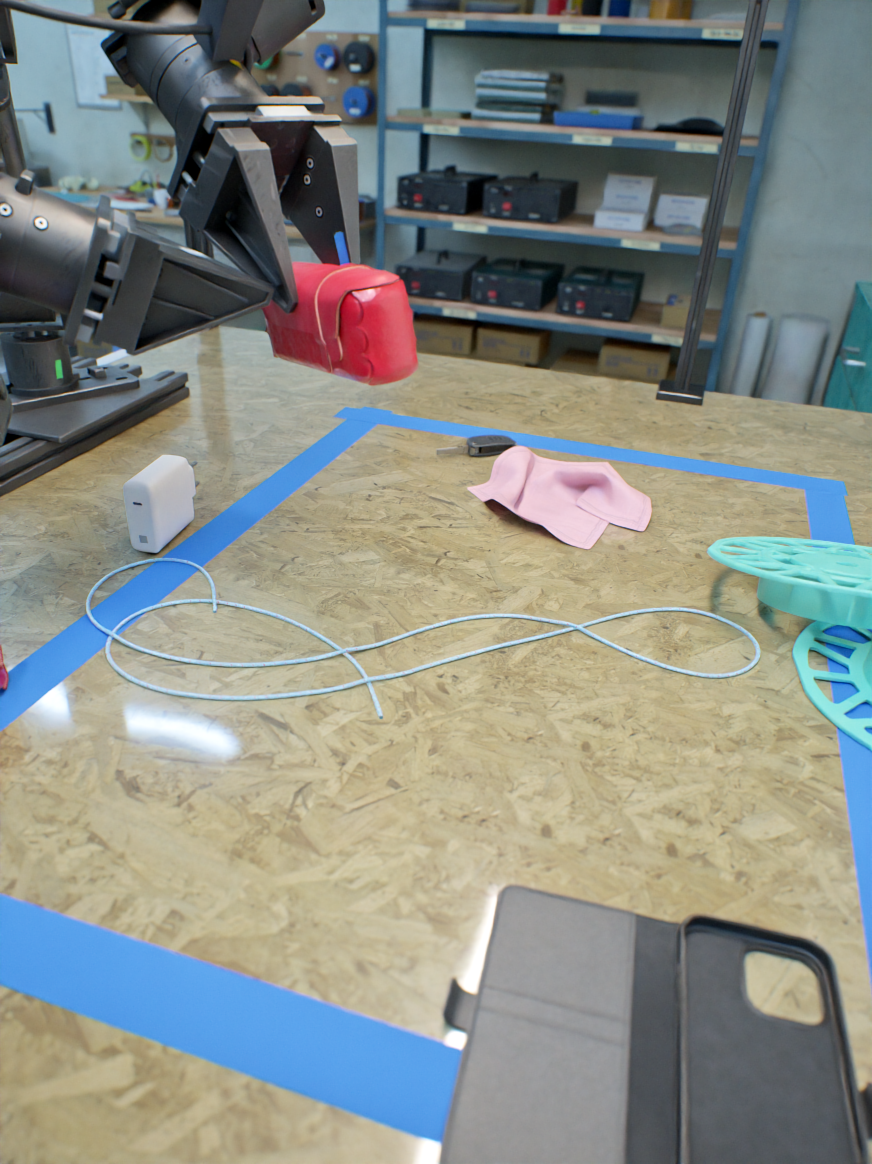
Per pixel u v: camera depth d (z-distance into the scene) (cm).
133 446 89.1
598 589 68.0
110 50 54.5
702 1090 33.6
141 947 38.3
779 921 41.2
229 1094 33.0
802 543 72.2
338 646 59.0
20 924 39.0
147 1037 34.7
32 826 44.1
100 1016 35.4
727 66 279.6
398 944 39.1
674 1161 31.5
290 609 63.3
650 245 271.5
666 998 37.2
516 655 59.5
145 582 65.6
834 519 81.7
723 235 278.4
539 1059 34.4
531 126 266.6
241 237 53.9
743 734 53.3
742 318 314.5
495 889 42.0
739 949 39.3
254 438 92.7
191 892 41.0
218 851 43.3
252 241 54.2
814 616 59.5
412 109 279.7
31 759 48.3
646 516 78.2
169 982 36.9
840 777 50.3
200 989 36.7
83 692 53.7
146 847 43.3
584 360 319.2
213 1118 32.2
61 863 42.1
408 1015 36.1
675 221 291.2
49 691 53.7
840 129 277.8
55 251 46.6
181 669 56.3
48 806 45.3
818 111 277.4
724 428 102.9
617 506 79.2
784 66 238.2
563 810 46.9
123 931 39.0
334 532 74.4
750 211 257.7
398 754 50.2
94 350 376.1
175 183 53.4
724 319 274.5
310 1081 33.5
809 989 38.1
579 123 265.0
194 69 52.5
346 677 56.4
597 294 286.3
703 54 280.2
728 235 279.0
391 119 279.0
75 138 366.8
